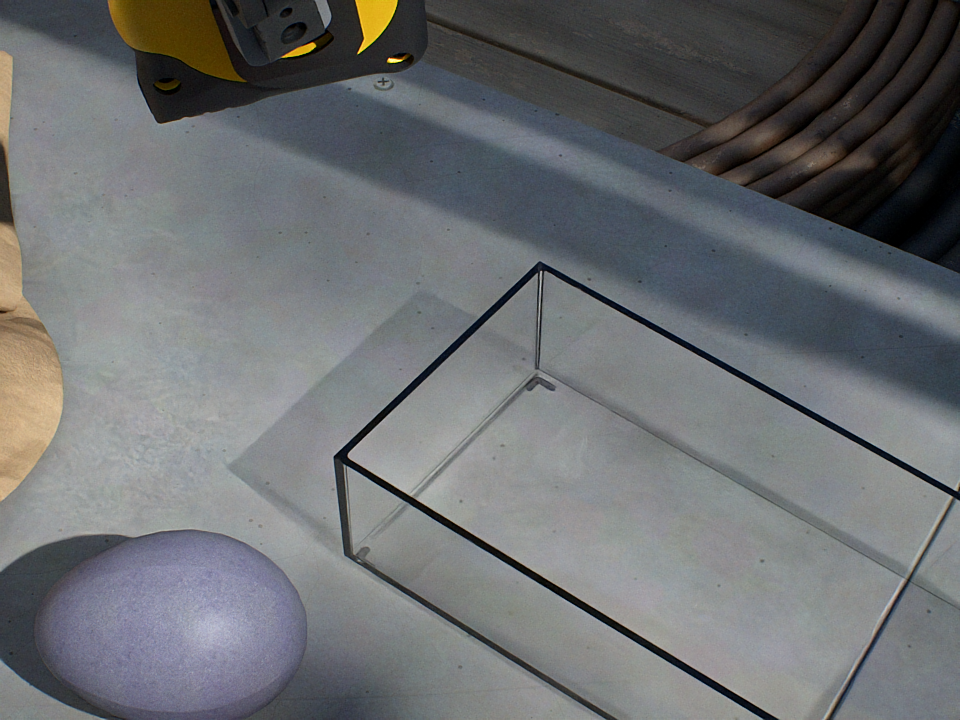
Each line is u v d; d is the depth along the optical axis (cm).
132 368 77.7
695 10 170.4
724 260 81.5
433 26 168.4
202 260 81.0
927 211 152.7
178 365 77.8
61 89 86.7
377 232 82.0
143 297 79.8
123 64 87.7
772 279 80.9
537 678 69.9
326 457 75.3
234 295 79.9
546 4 170.5
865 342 79.1
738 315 79.8
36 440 75.2
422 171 84.1
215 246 81.5
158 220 82.3
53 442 75.5
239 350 78.3
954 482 75.1
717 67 166.3
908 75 144.5
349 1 53.2
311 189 83.4
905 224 144.8
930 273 81.3
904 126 141.4
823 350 78.8
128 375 77.5
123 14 53.1
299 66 55.3
